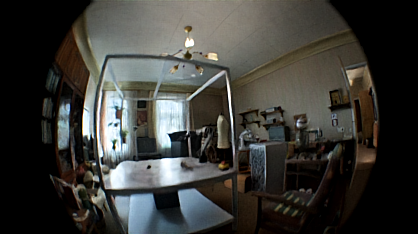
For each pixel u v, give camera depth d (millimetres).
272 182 1658
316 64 1954
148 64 2648
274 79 3078
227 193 2092
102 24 976
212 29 1806
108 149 2955
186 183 857
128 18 1148
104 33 1197
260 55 2618
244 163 4119
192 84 4256
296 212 641
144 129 3653
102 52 1646
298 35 1666
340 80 1481
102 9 676
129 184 725
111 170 1567
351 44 871
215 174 1028
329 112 1828
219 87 4733
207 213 1144
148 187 724
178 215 1093
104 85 2969
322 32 1282
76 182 700
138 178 887
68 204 302
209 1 1180
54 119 518
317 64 1930
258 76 3528
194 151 2919
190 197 1564
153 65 2740
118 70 2533
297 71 2444
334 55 1456
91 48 1341
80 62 964
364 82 1970
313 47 1830
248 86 3947
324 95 1907
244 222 1162
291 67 2573
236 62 2982
